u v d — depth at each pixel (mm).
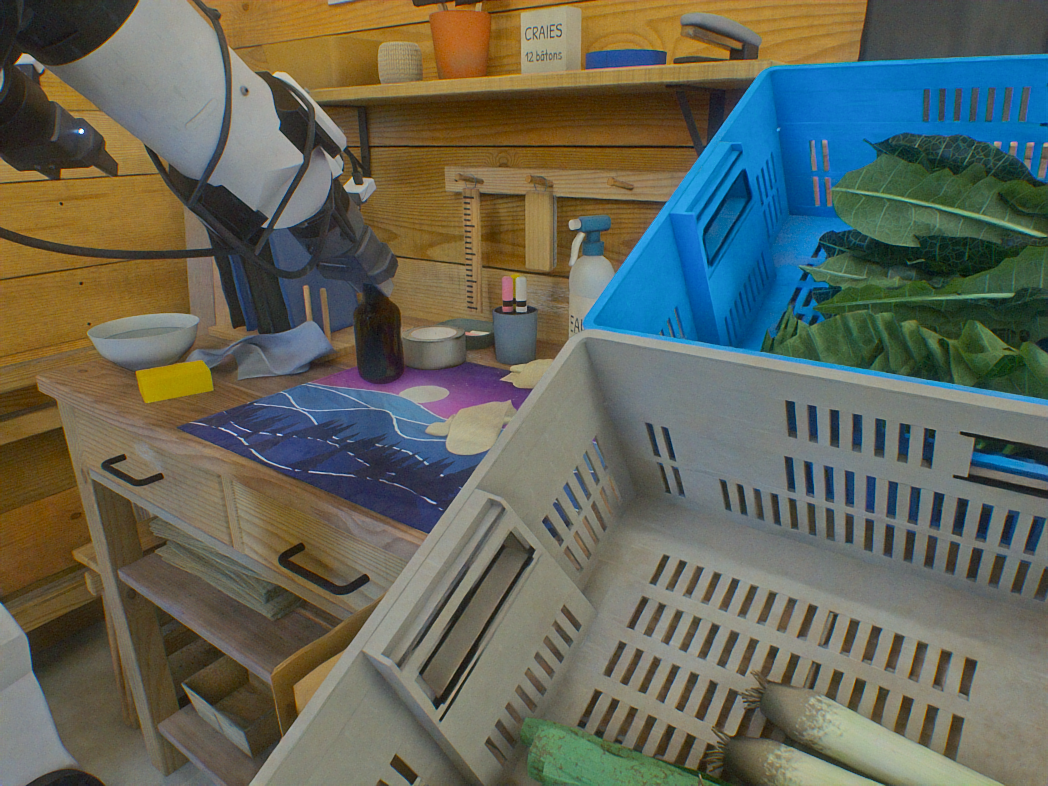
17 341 1603
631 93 1085
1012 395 359
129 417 973
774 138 721
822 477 455
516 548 447
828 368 407
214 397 1040
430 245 1419
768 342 540
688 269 594
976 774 362
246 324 1320
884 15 830
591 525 533
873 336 473
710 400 465
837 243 600
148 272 1819
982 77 598
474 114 1266
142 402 1023
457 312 1428
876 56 836
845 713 399
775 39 945
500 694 435
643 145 1098
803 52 930
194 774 1428
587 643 503
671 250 578
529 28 1062
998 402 358
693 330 628
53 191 1605
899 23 821
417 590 385
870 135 680
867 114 669
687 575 517
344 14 1379
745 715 450
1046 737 383
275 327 1267
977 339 452
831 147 708
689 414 485
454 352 1151
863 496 446
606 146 1162
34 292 1613
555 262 1200
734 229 621
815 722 399
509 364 1171
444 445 869
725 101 1006
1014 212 528
